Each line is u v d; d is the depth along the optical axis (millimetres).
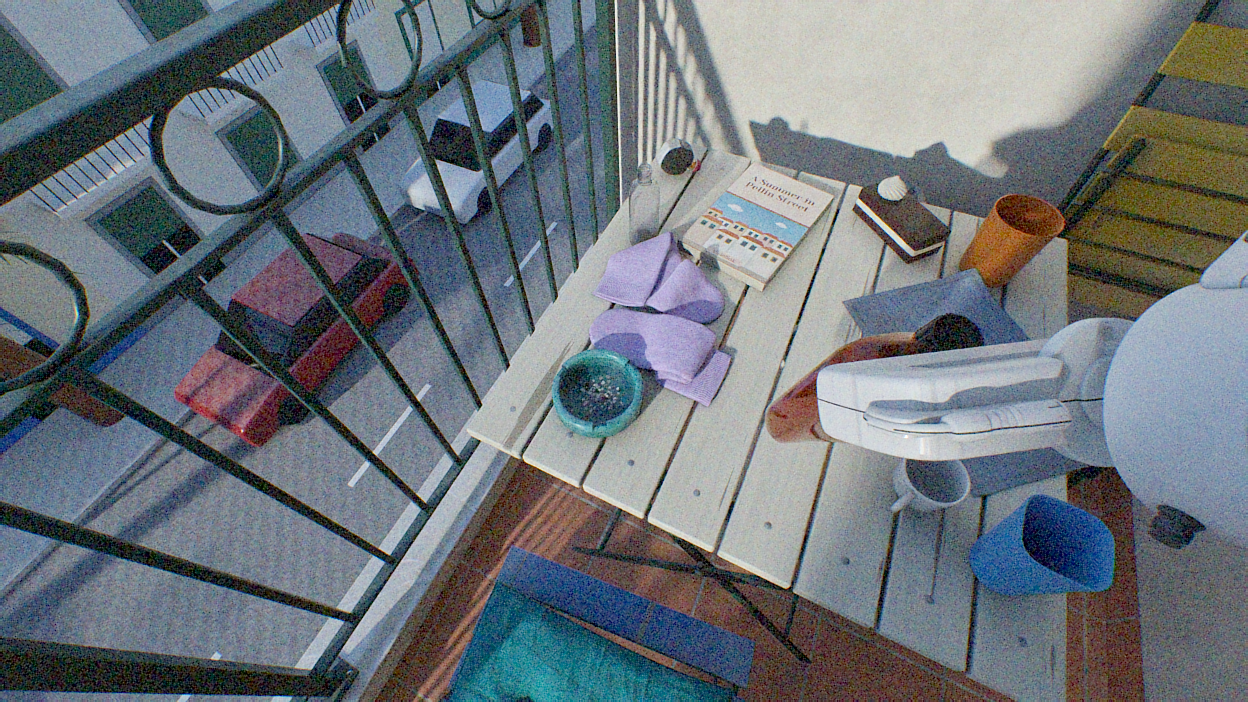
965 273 677
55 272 403
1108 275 929
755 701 1022
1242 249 175
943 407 205
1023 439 207
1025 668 443
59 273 404
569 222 1205
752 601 1123
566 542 1207
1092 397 215
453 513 1145
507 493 1278
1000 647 452
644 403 601
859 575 489
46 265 396
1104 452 219
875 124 1015
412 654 1089
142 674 582
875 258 716
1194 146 763
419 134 688
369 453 826
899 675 1038
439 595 1152
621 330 652
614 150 1267
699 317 661
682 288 661
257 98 491
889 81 948
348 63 563
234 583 667
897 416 203
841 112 1027
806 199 764
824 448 562
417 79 660
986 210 1043
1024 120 899
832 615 1102
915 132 993
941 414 199
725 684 1040
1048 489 528
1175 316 169
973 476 537
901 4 855
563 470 559
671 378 603
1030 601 472
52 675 494
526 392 615
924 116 965
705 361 623
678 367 592
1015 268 643
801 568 496
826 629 1088
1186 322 164
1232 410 144
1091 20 768
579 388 607
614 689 616
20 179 354
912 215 703
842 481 541
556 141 1034
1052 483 532
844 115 1029
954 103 928
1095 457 219
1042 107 874
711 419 587
